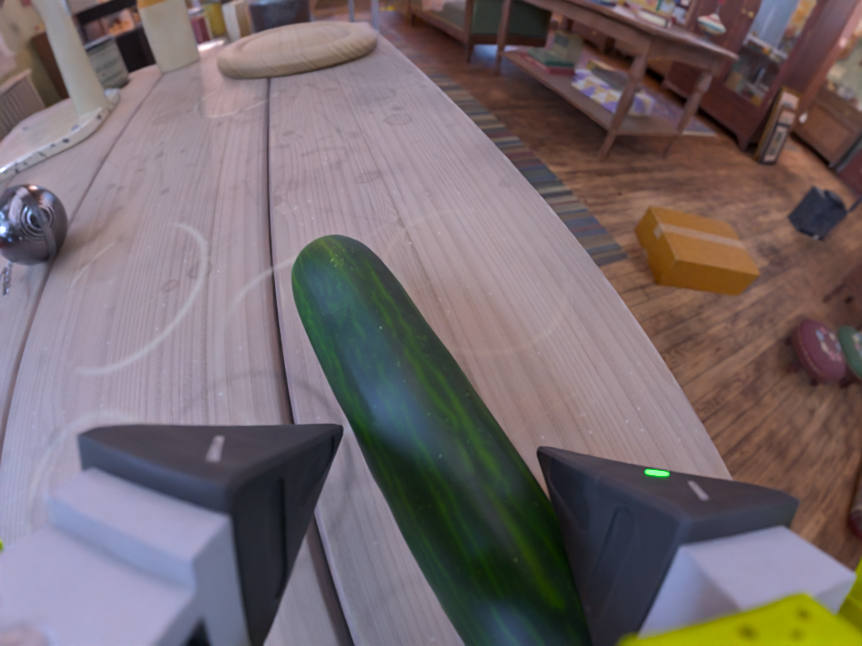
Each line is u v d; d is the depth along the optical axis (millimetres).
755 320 1168
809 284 1353
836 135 2425
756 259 1400
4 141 263
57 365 111
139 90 301
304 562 87
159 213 168
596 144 1830
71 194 182
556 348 136
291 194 180
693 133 2227
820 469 805
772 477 803
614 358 134
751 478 806
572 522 64
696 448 113
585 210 1431
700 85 1422
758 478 805
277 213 170
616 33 1262
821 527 690
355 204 177
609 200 1505
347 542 92
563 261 163
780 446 862
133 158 206
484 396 123
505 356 132
